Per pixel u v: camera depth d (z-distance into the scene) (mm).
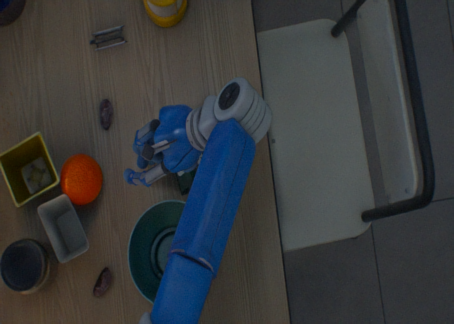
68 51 1712
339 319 2423
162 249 1666
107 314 1669
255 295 1678
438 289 2436
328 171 1998
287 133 2007
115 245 1681
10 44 1711
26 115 1699
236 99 1363
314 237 1979
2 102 1701
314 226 1982
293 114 2010
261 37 2017
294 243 1977
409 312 2429
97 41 1715
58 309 1668
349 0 2504
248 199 1694
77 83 1707
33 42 1712
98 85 1708
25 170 1685
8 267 1528
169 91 1710
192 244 1267
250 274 1682
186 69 1714
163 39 1719
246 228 1689
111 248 1680
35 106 1701
